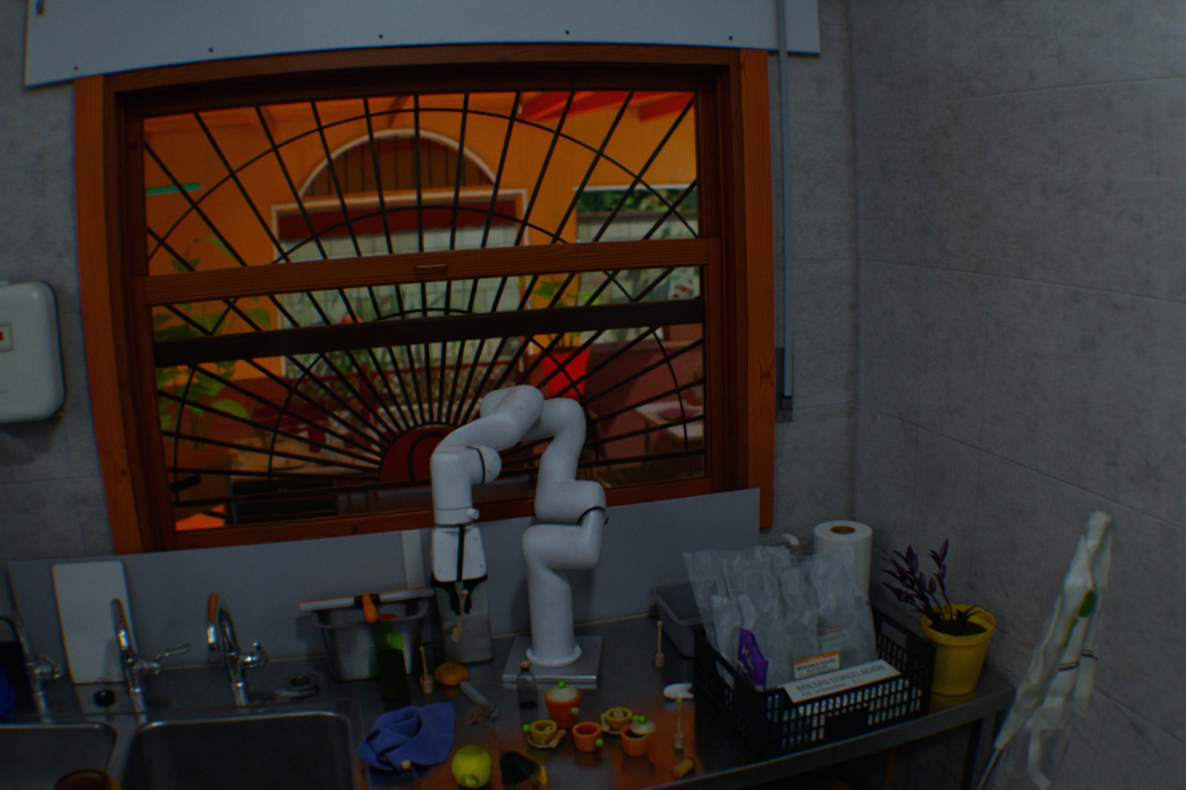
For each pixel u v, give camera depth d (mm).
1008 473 1847
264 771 1848
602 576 2286
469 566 1766
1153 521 1436
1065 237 1611
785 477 2430
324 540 2071
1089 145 1509
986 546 1932
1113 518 1539
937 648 1814
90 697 1821
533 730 1733
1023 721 1562
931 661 1736
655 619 2310
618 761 1679
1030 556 1784
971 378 1952
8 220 1757
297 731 1858
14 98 1708
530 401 2013
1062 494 1681
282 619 2071
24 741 1670
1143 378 1447
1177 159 1303
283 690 1935
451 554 1753
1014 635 1839
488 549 2189
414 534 2128
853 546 2236
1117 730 1512
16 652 1852
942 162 1965
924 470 2157
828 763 1696
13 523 1869
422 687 1976
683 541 2333
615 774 1635
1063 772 1661
